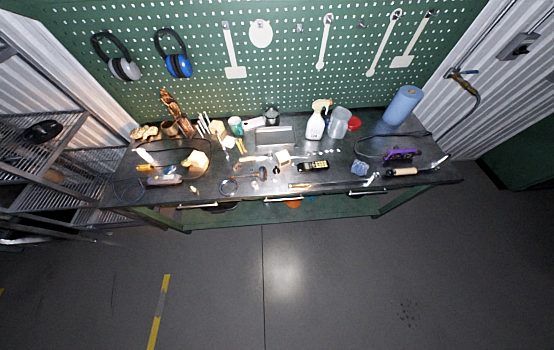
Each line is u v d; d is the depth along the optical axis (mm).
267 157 984
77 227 1395
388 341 1204
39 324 1303
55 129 900
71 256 1553
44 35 759
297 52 853
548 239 1528
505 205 1702
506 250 1490
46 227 1503
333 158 977
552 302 1295
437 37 842
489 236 1554
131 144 1074
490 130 1581
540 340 1188
